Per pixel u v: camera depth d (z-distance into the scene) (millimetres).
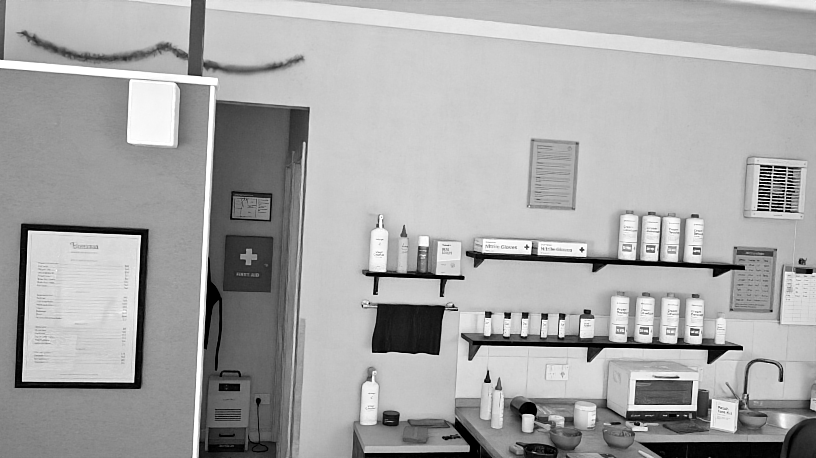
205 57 3297
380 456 3147
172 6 3263
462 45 3512
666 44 3661
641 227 3718
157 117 2006
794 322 3876
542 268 3629
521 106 3578
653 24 3367
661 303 3621
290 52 3365
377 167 3459
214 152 5548
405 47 3462
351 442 3485
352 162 3436
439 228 3525
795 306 3873
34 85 2088
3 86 2073
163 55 3263
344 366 3465
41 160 2098
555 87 3606
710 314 3808
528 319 3621
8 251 2091
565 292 3656
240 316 5629
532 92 3585
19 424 2114
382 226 3385
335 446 3471
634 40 3624
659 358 3759
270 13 3332
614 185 3683
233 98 3326
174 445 2196
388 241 3482
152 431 2183
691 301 3611
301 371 3427
